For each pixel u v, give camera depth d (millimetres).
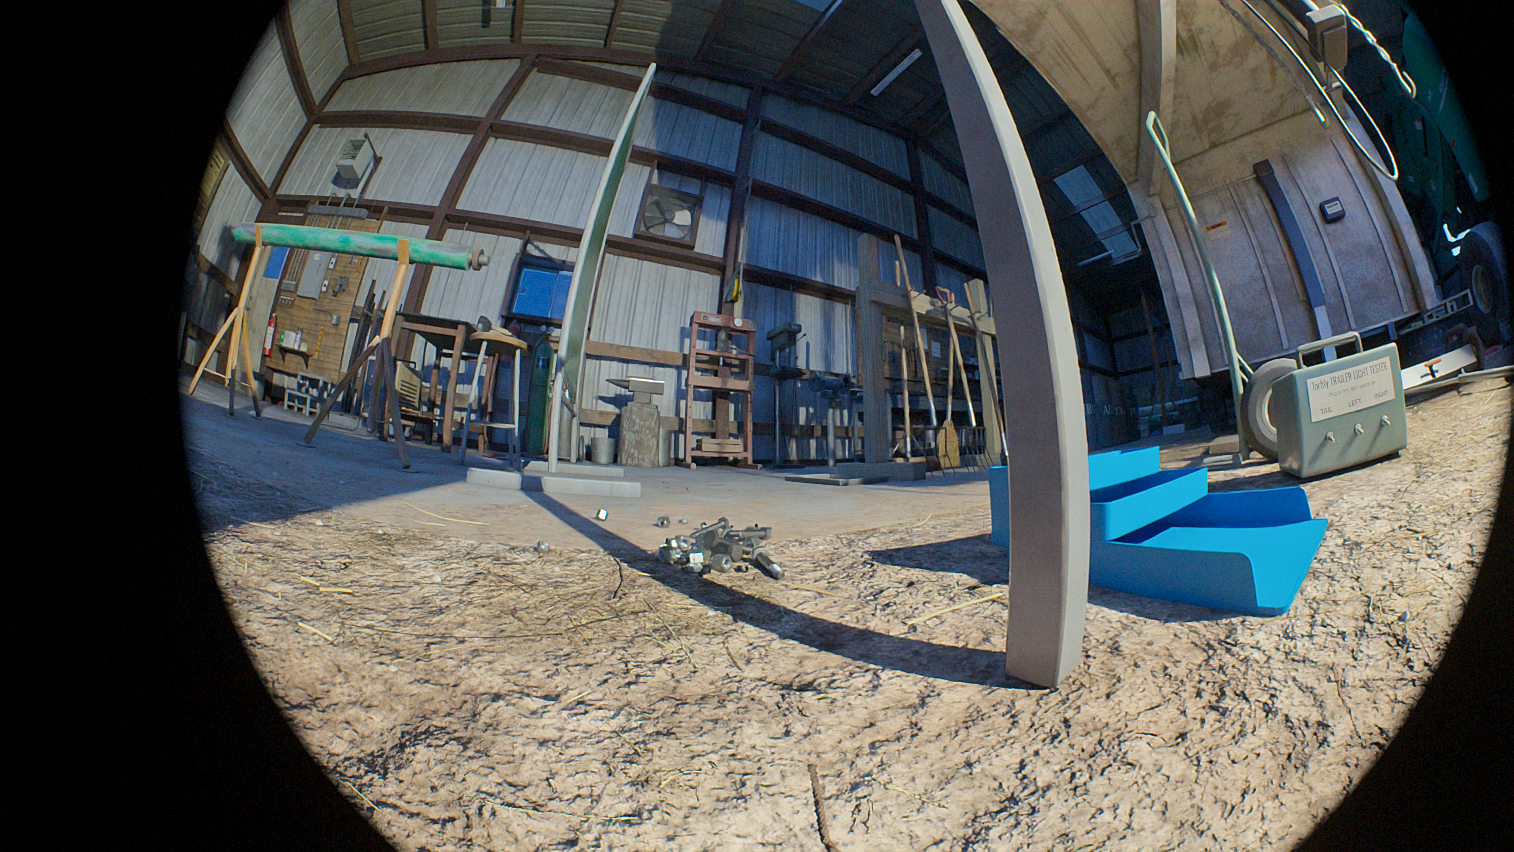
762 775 93
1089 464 371
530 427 2579
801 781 91
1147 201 2003
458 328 1636
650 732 109
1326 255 1015
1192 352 1742
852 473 2203
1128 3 932
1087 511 176
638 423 2989
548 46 3336
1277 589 122
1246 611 126
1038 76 5925
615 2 3329
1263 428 570
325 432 695
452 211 2588
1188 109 1407
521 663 127
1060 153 7619
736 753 106
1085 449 185
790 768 99
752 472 2952
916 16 4791
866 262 2350
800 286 5278
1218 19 769
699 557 404
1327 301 1032
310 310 1280
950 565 409
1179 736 65
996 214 218
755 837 58
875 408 2134
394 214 2179
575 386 1546
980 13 4693
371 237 610
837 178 6269
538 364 2715
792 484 1764
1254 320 1473
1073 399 185
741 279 4192
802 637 238
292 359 1060
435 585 166
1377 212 616
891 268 6516
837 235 5964
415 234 2396
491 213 2894
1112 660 147
